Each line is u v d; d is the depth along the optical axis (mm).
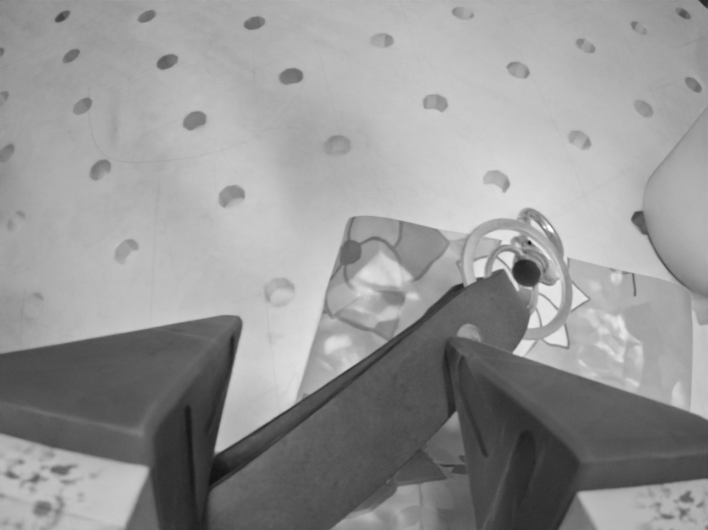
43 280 209
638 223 222
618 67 246
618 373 187
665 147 227
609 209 214
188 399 59
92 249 213
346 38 253
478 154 225
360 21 258
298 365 194
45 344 198
